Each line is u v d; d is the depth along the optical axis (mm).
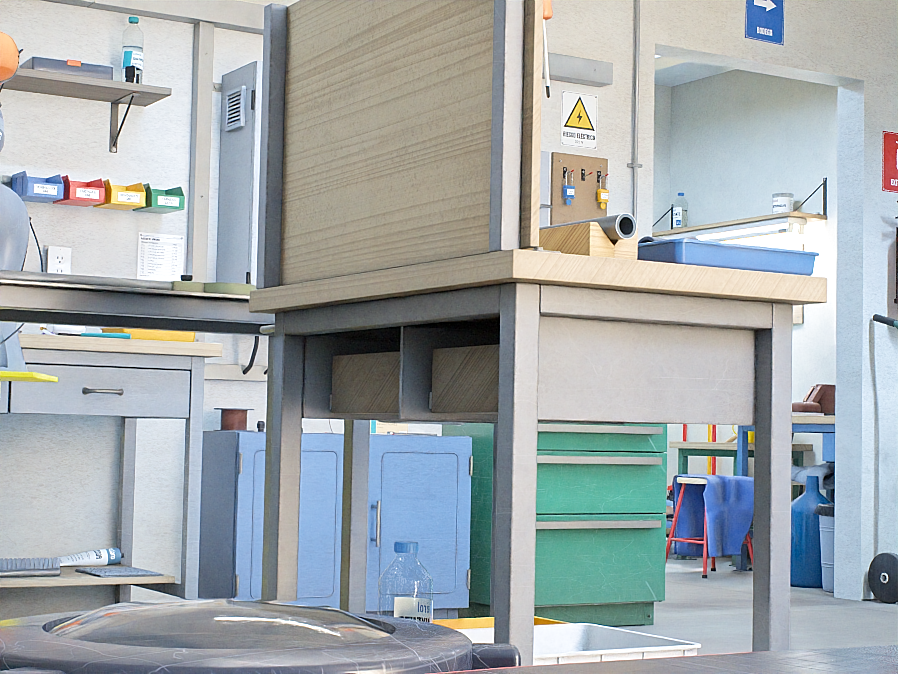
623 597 5434
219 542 4894
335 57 2562
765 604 2289
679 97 9637
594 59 6020
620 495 5444
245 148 5070
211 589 4929
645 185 6117
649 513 5601
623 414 2207
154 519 5090
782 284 2266
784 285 2267
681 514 7858
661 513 5553
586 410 2176
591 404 2181
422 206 2304
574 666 300
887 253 6741
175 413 4514
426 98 2309
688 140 9546
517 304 2086
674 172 9643
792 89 8810
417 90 2333
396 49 2392
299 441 2681
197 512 4533
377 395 2557
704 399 2279
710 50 6303
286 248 2683
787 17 6511
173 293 2875
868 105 6719
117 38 5090
